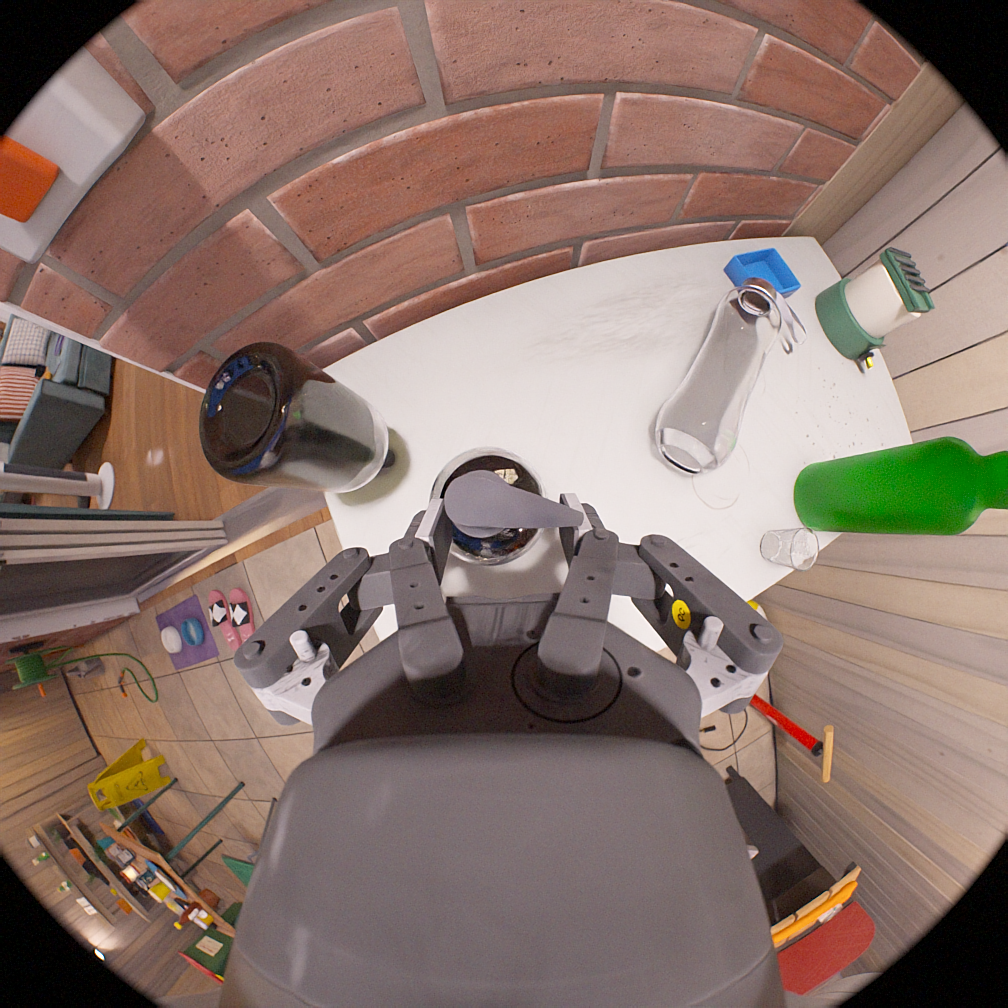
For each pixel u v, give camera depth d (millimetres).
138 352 169
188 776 1145
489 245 261
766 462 290
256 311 219
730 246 304
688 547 291
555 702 59
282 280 202
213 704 1157
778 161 175
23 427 713
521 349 307
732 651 67
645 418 299
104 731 1198
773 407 292
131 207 75
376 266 238
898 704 377
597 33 74
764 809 713
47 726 777
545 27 70
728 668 65
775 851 513
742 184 220
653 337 302
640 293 305
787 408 291
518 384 306
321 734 52
